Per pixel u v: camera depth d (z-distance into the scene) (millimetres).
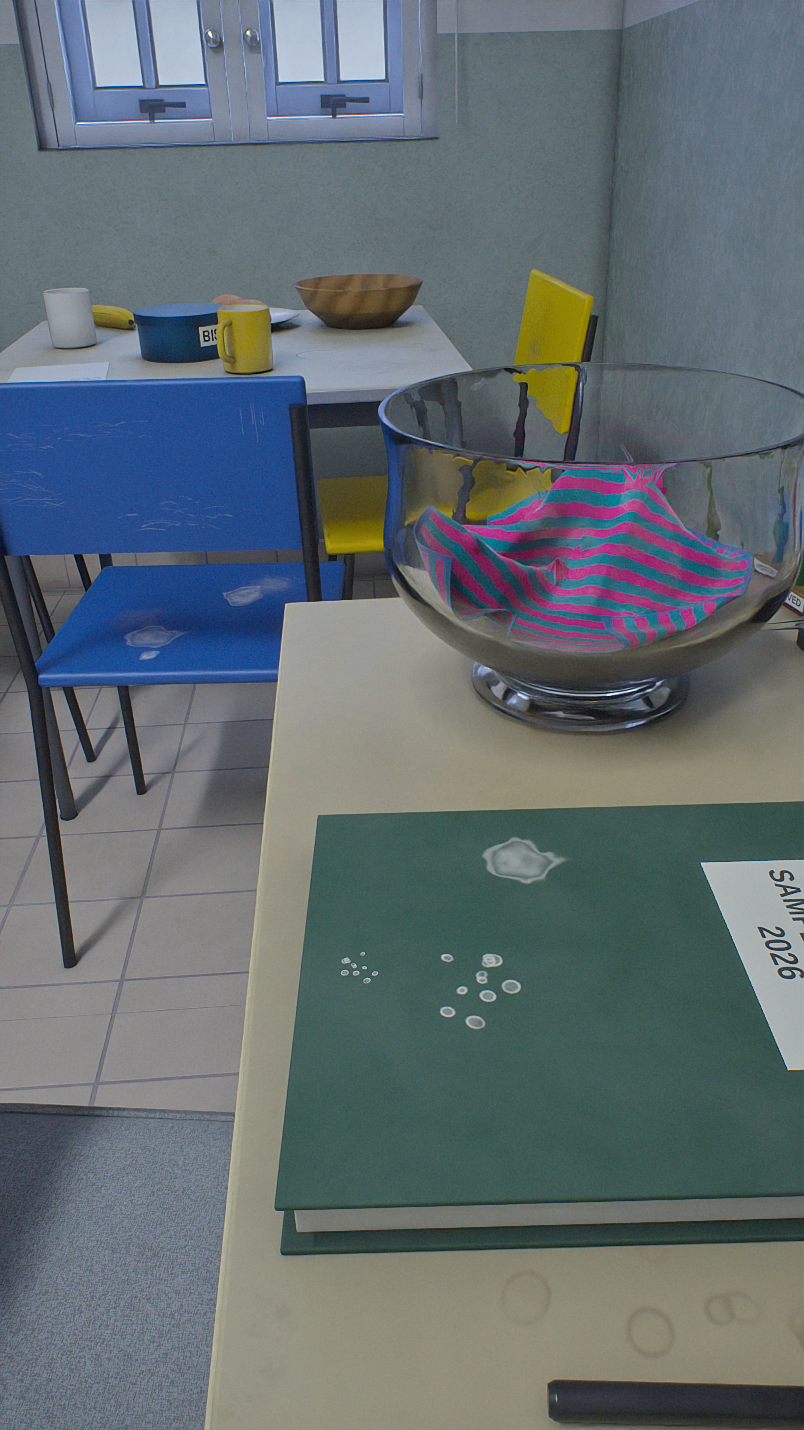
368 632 765
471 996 405
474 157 2407
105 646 1437
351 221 2454
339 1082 370
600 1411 289
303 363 1680
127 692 1808
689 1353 310
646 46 2134
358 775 594
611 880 466
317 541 1266
